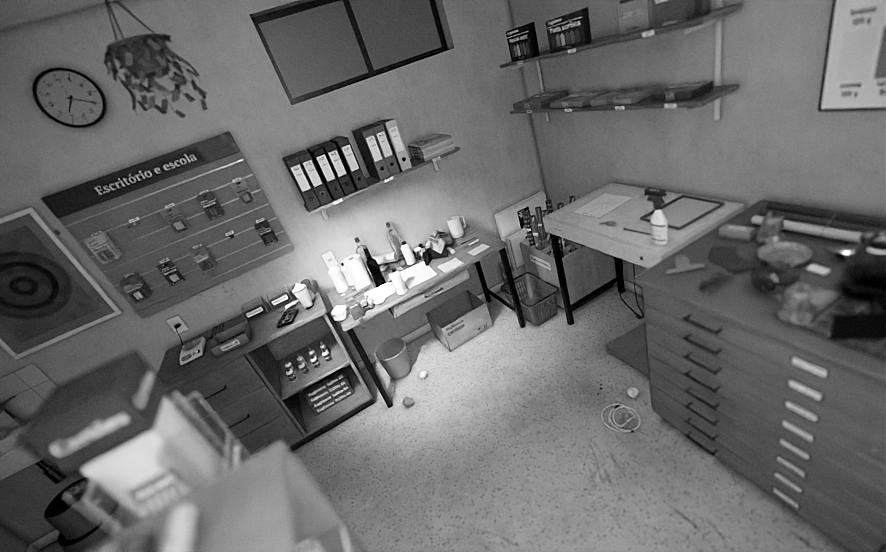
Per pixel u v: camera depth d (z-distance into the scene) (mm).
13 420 2372
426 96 2806
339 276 2815
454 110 2927
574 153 2962
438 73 2790
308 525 926
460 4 2705
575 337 2848
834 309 1253
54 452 819
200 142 2306
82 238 2223
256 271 2697
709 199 2111
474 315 3123
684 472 1865
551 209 3205
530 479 2060
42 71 1963
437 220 3158
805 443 1340
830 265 1420
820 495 1384
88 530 2400
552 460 2112
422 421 2611
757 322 1303
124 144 2187
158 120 2216
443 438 2445
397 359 2924
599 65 2408
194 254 2408
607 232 2175
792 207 1721
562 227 2437
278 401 2558
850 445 1204
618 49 2247
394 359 2911
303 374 2667
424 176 2992
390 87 2684
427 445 2437
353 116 2643
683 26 1643
